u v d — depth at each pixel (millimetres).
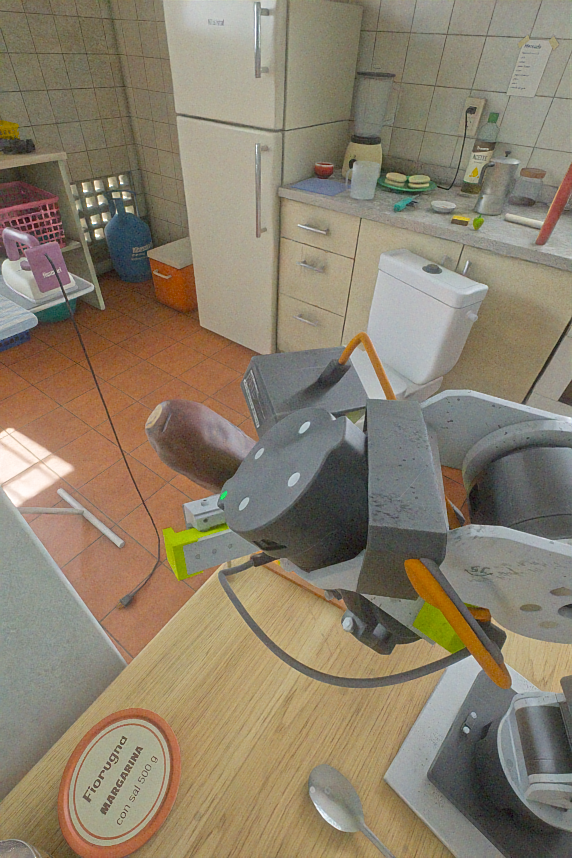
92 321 2527
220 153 1725
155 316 2603
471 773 433
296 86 1516
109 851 356
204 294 2279
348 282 1729
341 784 437
